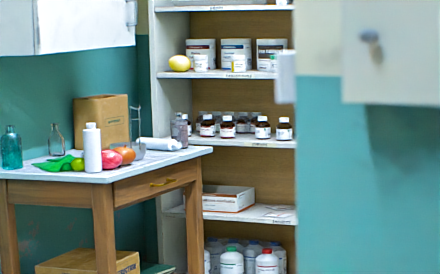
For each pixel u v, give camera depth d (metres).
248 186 4.024
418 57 1.251
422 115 1.356
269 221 3.735
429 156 1.370
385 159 1.395
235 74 3.608
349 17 1.268
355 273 1.465
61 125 3.635
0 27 3.029
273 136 3.808
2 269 3.380
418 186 1.389
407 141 1.376
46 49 3.035
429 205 1.392
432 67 1.249
